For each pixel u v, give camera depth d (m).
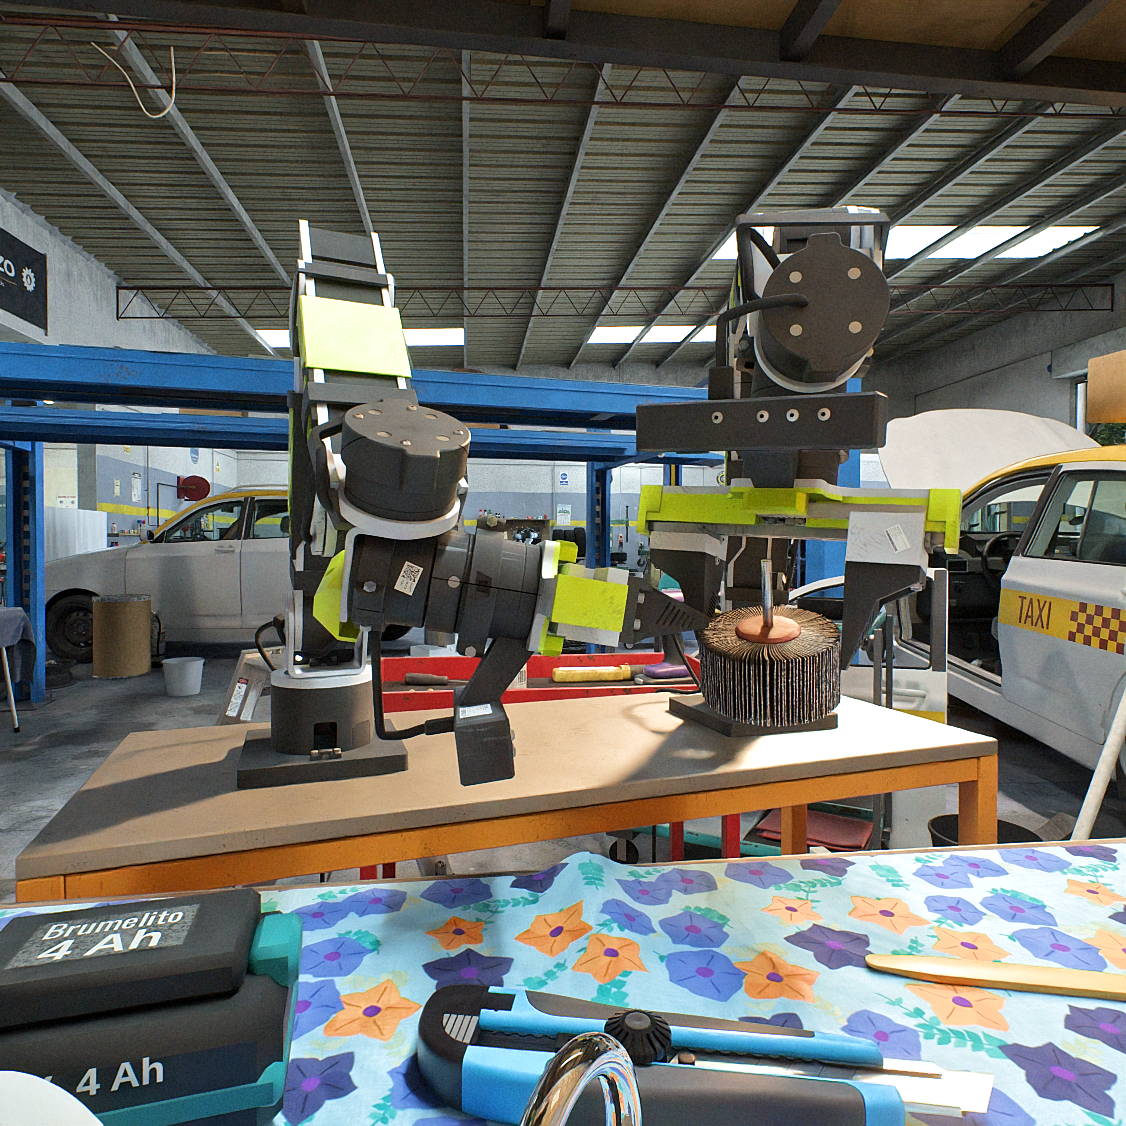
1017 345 14.147
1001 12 1.835
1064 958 0.339
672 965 0.330
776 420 0.360
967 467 4.634
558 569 0.404
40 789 3.251
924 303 13.080
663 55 1.811
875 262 0.398
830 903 0.389
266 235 8.915
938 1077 0.246
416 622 0.389
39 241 8.243
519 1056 0.246
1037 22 1.837
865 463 13.107
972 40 1.934
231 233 8.818
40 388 3.199
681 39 1.861
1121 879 0.420
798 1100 0.229
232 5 1.715
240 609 6.623
